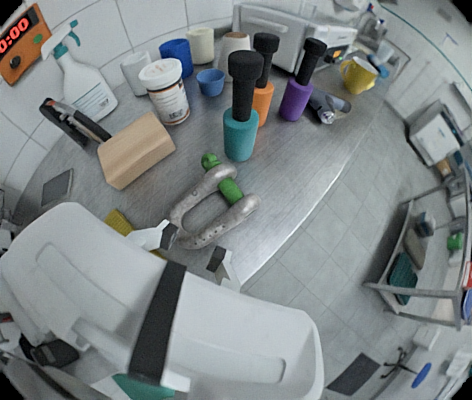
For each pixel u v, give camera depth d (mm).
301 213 254
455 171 1132
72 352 125
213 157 236
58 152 277
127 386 186
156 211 246
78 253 59
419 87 1058
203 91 310
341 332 908
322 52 157
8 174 161
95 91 234
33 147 221
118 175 220
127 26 210
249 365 53
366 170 1347
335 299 1002
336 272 1067
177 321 60
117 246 78
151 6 195
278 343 66
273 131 299
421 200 1299
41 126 214
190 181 263
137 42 277
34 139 212
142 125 242
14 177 188
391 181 1336
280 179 270
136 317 54
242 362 53
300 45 267
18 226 201
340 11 535
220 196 257
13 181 188
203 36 282
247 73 122
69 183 244
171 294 66
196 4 263
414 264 881
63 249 54
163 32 301
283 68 356
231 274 112
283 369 53
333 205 1223
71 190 248
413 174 1404
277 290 1028
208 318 68
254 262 230
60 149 280
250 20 255
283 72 370
